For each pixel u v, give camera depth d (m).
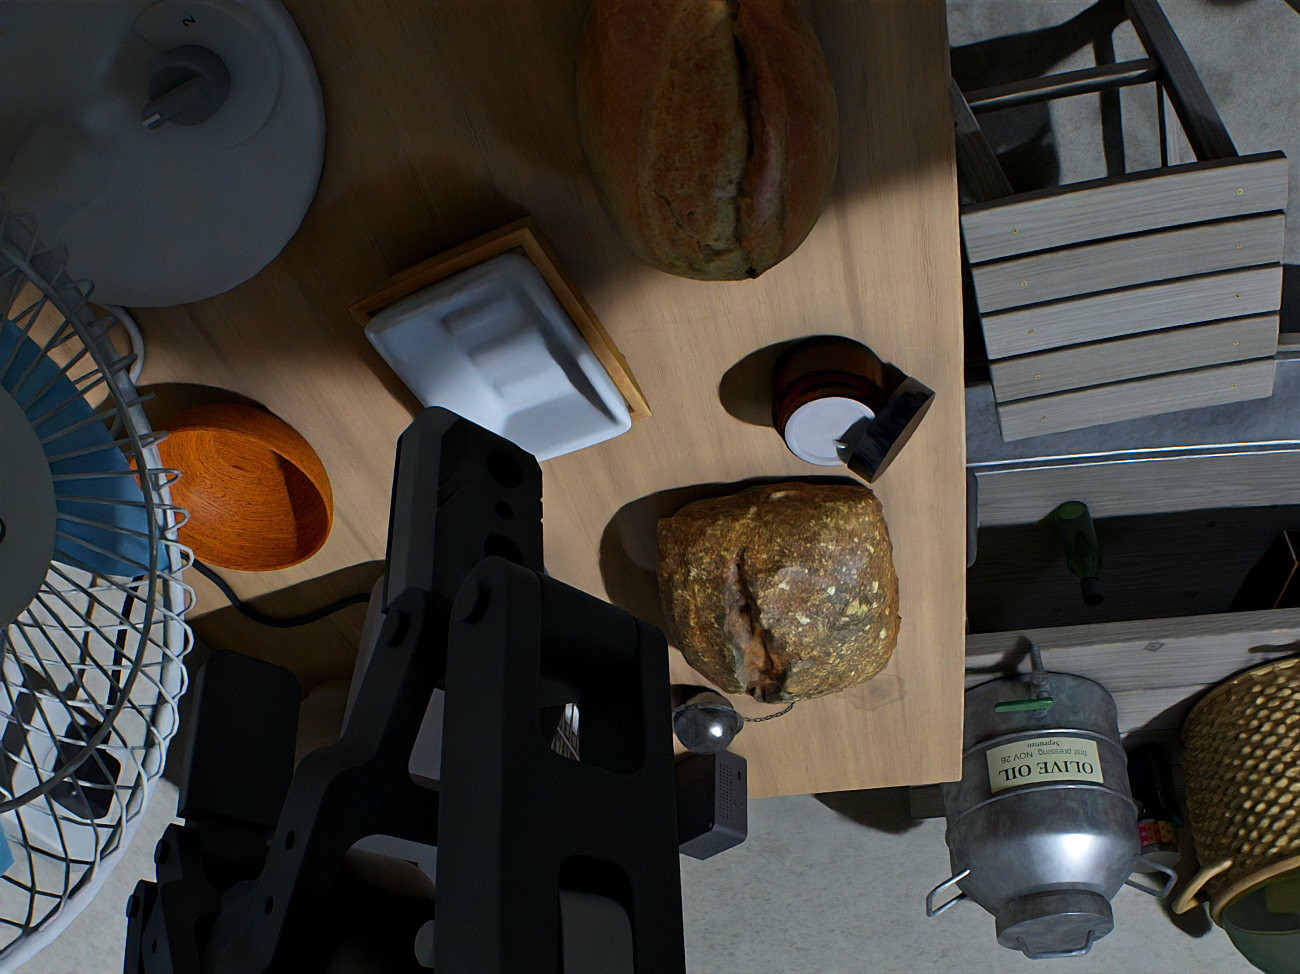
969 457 1.337
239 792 0.193
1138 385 1.022
